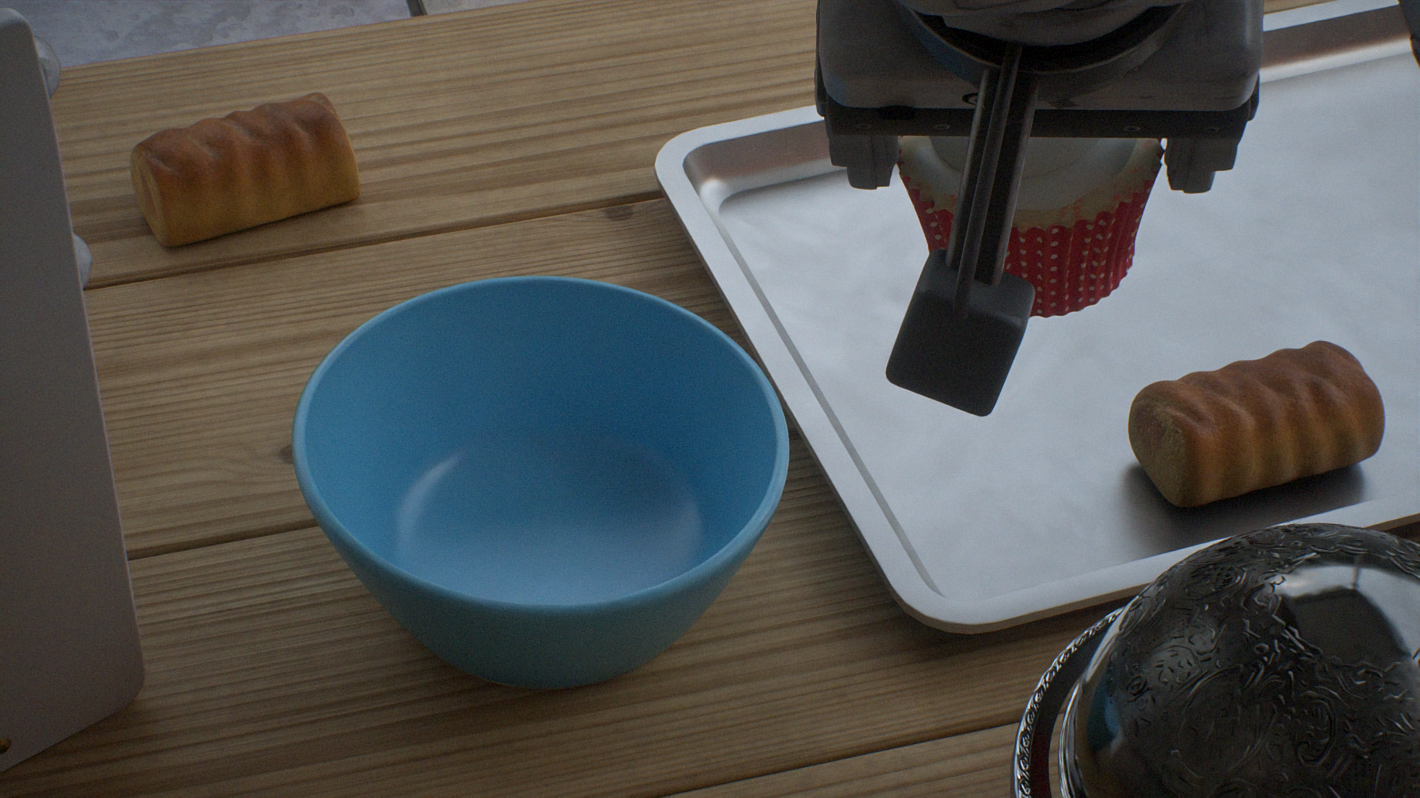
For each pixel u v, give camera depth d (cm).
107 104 111.2
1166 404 94.4
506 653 85.4
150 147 103.9
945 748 87.5
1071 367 100.7
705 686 89.2
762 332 99.1
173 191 103.0
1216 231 106.7
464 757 86.8
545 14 116.5
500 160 109.1
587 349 94.4
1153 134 66.6
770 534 94.3
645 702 88.6
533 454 94.9
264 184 104.2
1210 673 72.9
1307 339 102.2
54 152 74.7
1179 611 74.9
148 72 112.8
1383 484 96.6
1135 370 100.7
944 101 64.6
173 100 111.5
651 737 87.5
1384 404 99.7
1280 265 105.3
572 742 87.3
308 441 87.8
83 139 109.5
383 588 84.5
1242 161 110.0
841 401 99.1
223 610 91.1
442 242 105.3
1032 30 58.2
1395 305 103.7
